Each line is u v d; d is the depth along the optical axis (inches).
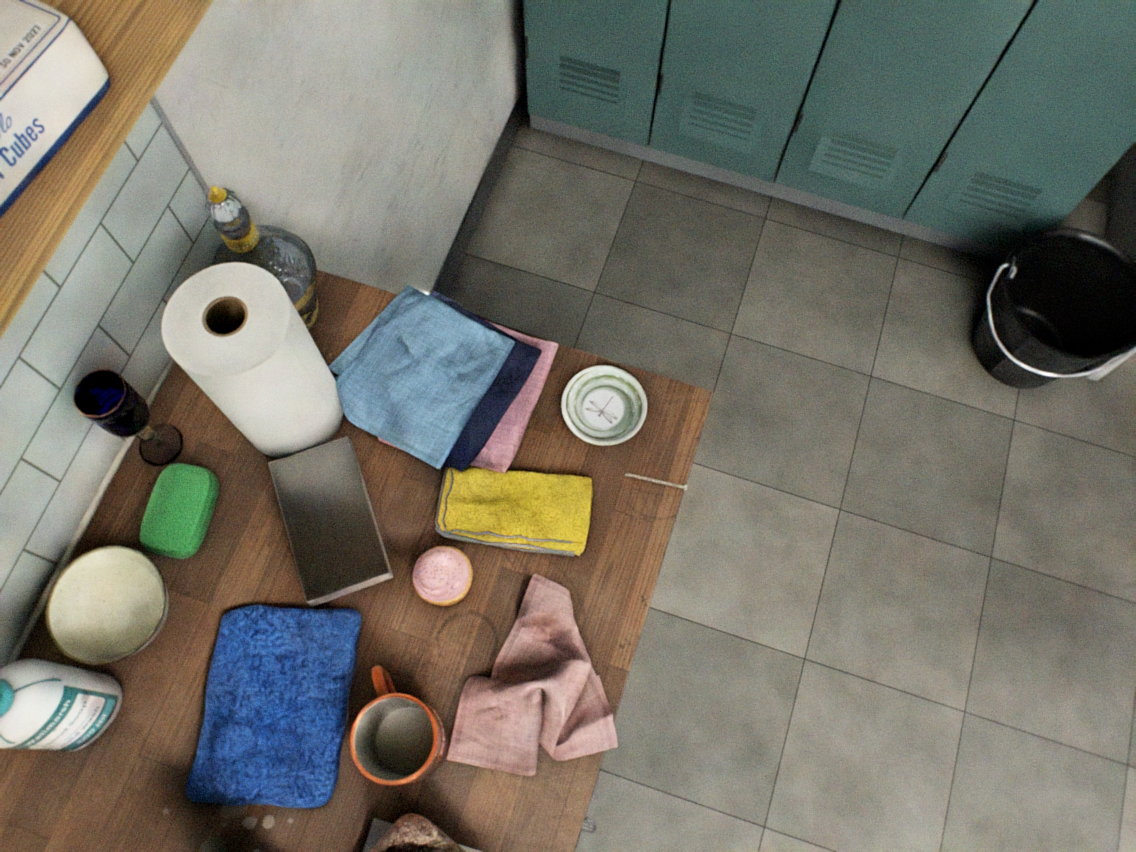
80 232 32.99
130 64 21.07
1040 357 73.22
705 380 80.42
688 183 87.92
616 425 40.40
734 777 68.60
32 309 31.80
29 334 32.04
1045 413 79.82
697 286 83.83
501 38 75.90
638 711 70.23
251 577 38.05
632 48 74.95
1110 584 74.38
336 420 39.80
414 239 70.40
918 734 69.91
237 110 41.13
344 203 55.68
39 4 19.02
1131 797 68.43
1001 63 64.54
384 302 42.83
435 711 34.79
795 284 84.08
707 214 86.67
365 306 42.73
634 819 67.43
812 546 75.16
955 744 69.68
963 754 69.42
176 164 37.36
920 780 68.70
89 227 33.39
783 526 75.74
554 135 89.71
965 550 75.24
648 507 39.43
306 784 34.74
